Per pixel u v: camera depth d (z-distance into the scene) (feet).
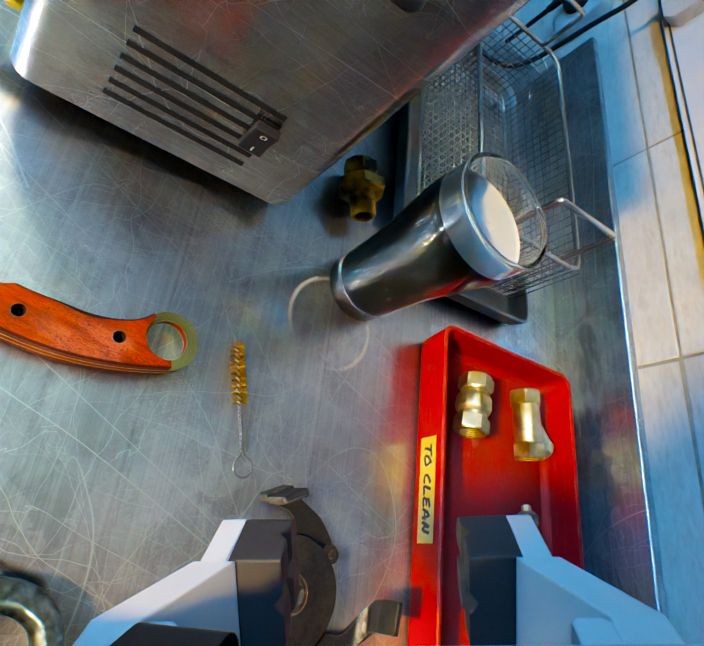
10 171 1.053
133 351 1.026
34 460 0.937
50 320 0.956
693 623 1.424
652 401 1.712
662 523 1.566
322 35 0.913
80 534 0.945
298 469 1.233
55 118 1.137
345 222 1.551
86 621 0.914
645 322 1.821
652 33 2.240
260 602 0.333
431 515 1.314
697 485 1.531
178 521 1.047
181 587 0.302
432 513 1.314
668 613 1.476
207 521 1.080
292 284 1.375
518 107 2.393
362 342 1.457
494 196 1.250
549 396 1.813
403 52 0.925
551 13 2.819
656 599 1.461
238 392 1.178
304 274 1.408
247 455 1.170
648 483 1.597
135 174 1.207
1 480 0.901
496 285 1.750
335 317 1.427
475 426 1.479
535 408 1.659
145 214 1.193
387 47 0.920
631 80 2.238
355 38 0.911
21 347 0.961
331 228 1.512
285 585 0.356
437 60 0.933
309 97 1.032
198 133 1.148
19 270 1.011
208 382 1.166
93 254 1.101
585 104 2.319
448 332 1.501
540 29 2.845
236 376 1.190
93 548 0.951
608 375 1.798
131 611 0.281
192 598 0.302
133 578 0.974
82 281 1.072
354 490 1.305
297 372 1.307
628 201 2.042
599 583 0.293
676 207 1.880
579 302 1.988
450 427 1.542
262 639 0.336
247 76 1.004
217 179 1.334
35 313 0.945
